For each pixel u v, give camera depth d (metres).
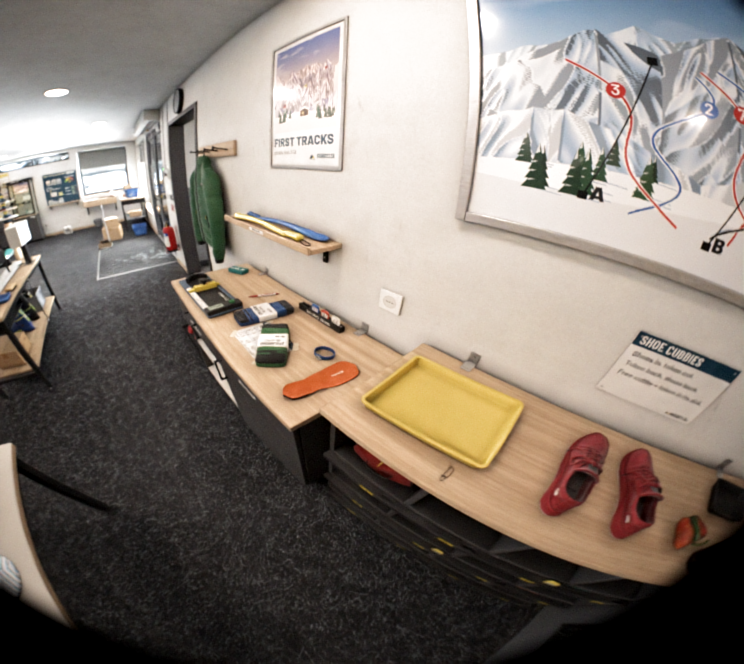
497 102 0.445
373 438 0.475
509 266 0.561
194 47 1.155
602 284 0.412
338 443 0.678
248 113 1.172
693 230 0.244
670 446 0.252
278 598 0.356
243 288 1.300
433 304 0.751
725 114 0.121
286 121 0.978
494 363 0.645
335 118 0.796
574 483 0.273
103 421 1.155
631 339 0.372
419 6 0.445
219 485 0.937
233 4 0.733
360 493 0.709
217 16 0.824
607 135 0.318
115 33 0.740
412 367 0.680
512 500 0.291
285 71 0.887
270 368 0.798
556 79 0.338
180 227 3.011
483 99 0.463
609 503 0.203
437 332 0.766
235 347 0.883
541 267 0.506
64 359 1.576
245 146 1.276
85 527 0.454
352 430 0.496
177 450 1.099
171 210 3.176
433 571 0.484
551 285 0.497
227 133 1.395
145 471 0.916
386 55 0.583
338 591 0.413
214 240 1.647
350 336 0.974
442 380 0.632
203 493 0.872
